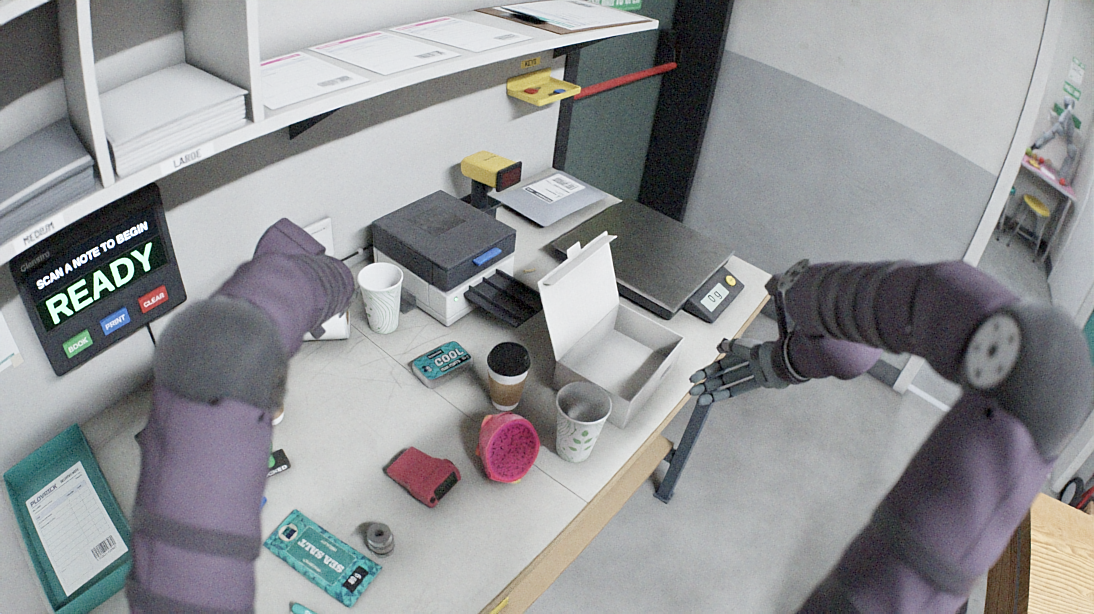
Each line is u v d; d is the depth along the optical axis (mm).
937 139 1850
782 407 2268
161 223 741
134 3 590
